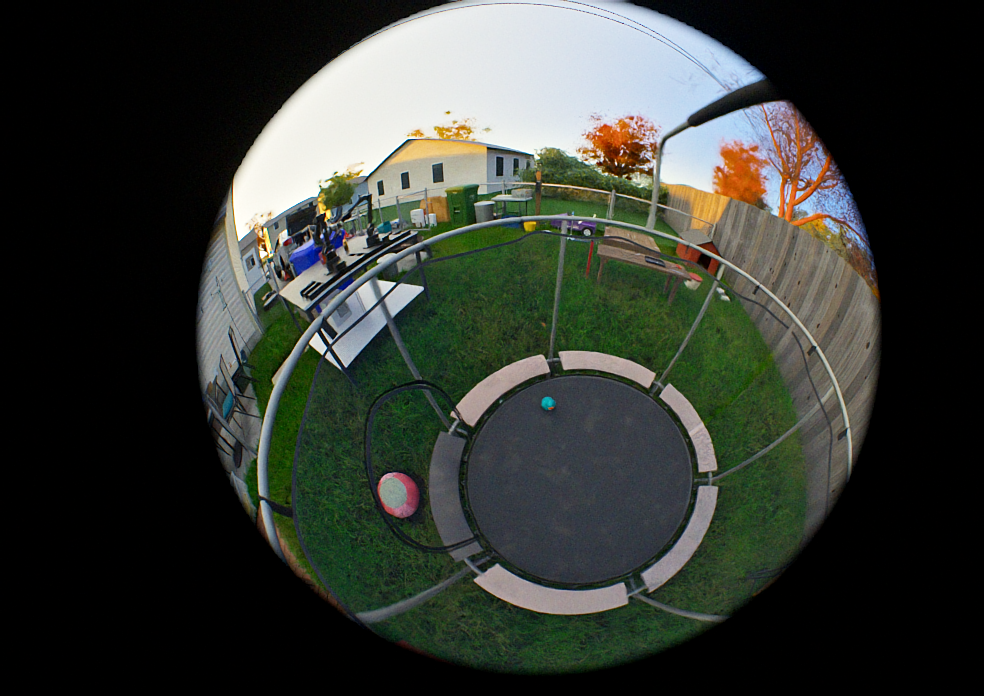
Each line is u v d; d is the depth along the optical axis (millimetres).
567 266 2947
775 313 1732
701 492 687
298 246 2067
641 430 1038
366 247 1315
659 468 863
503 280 2543
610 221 850
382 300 451
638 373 1183
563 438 1020
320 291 909
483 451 939
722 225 3219
